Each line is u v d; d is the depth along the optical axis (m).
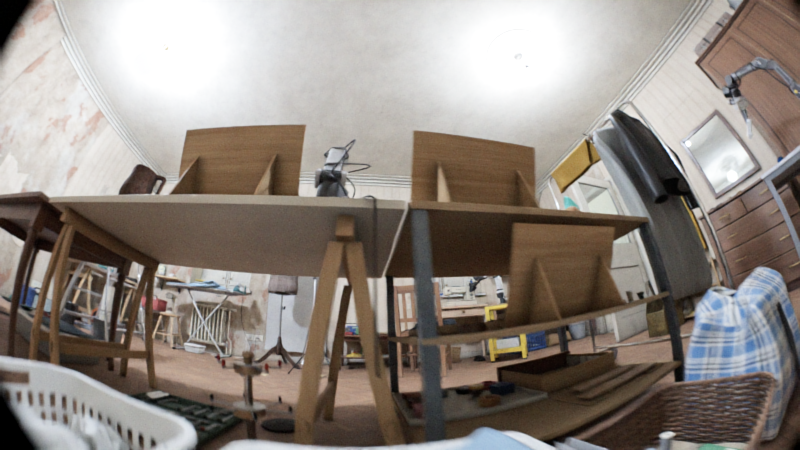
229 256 0.879
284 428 0.618
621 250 2.327
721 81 0.873
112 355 0.470
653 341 0.859
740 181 1.133
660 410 0.267
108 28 0.839
